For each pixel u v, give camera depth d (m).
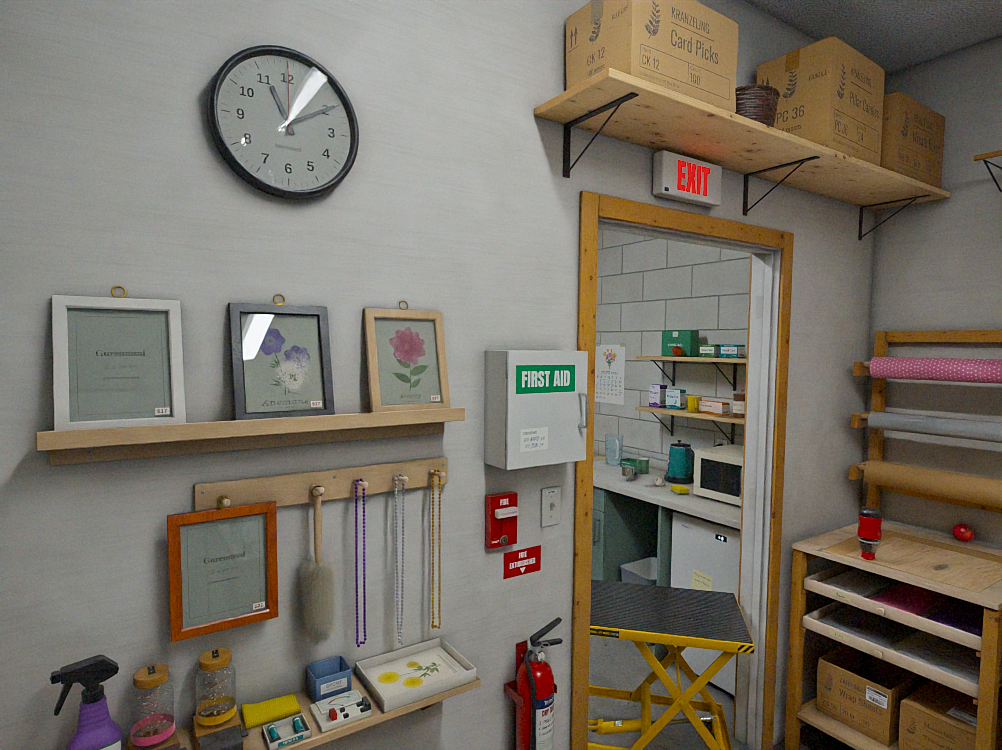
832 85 1.943
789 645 2.452
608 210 1.807
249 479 1.275
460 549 1.601
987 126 2.395
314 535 1.321
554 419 1.606
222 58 1.215
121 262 1.139
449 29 1.493
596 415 4.373
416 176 1.467
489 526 1.620
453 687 1.393
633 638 2.216
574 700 1.848
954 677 1.986
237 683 1.302
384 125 1.414
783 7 2.168
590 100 1.541
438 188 1.502
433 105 1.481
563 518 1.798
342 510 1.412
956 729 2.054
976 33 2.332
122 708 1.184
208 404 1.238
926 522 2.613
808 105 1.997
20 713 1.093
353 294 1.396
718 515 2.813
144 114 1.146
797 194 2.387
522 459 1.554
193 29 1.183
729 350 3.243
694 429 3.640
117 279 1.137
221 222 1.231
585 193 1.752
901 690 2.270
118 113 1.123
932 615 2.135
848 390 2.705
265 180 1.255
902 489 2.493
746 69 2.160
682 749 2.500
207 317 1.227
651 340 3.910
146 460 1.181
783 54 2.280
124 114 1.128
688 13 1.561
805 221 2.430
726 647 2.143
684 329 3.683
